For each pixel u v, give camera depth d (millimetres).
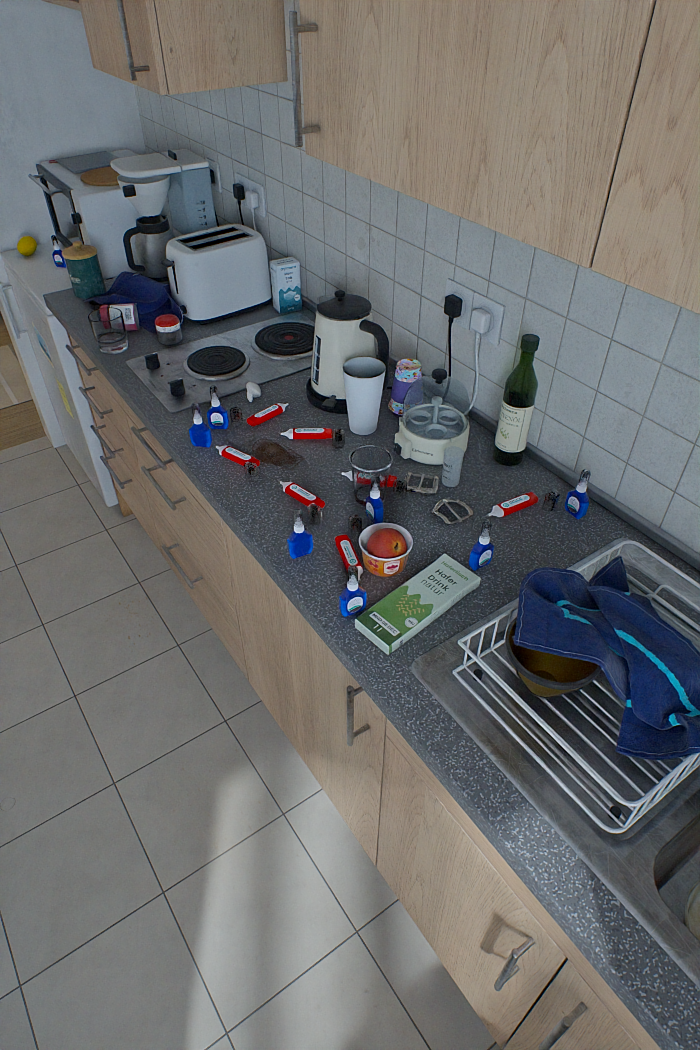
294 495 1279
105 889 1608
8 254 2362
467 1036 1398
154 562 2425
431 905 1274
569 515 1257
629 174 663
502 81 742
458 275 1382
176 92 1487
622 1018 817
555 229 759
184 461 1380
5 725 1934
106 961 1497
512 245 1234
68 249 1923
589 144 686
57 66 2215
